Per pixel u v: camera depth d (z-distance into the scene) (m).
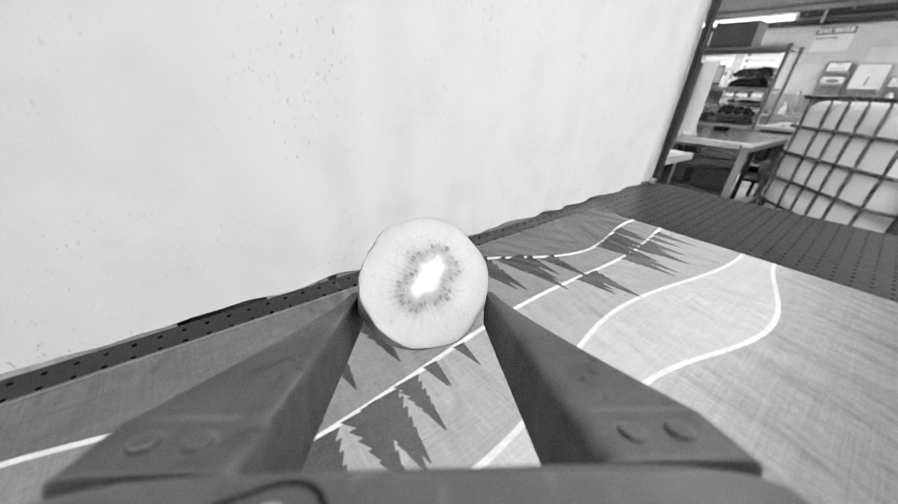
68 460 0.283
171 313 0.436
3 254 0.327
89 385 0.351
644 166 1.145
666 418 0.060
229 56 0.367
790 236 0.796
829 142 2.487
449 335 0.126
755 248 0.726
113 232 0.369
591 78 0.779
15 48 0.283
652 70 0.924
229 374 0.073
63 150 0.323
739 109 3.753
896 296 0.570
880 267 0.666
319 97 0.445
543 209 0.889
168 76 0.349
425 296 0.129
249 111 0.397
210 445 0.052
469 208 0.700
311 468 0.285
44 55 0.294
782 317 0.503
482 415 0.336
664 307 0.515
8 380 0.354
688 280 0.591
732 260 0.668
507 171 0.736
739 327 0.478
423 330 0.123
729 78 5.573
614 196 1.037
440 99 0.561
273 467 0.060
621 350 0.427
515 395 0.097
